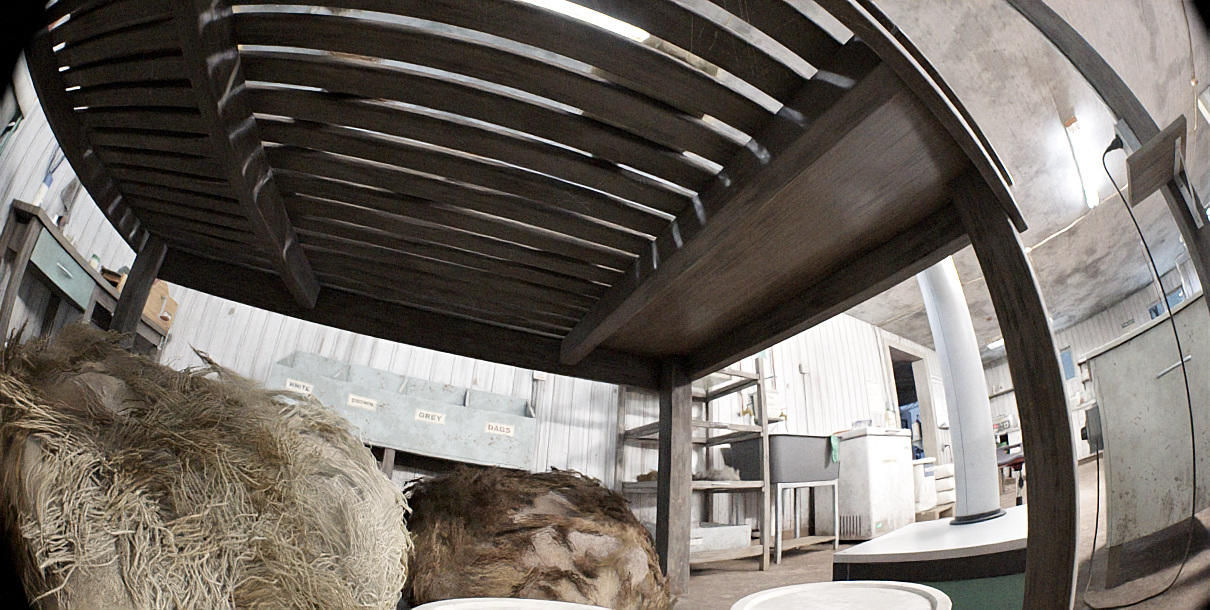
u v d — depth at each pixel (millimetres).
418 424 1734
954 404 745
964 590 387
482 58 330
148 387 106
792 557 2158
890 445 2597
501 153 453
